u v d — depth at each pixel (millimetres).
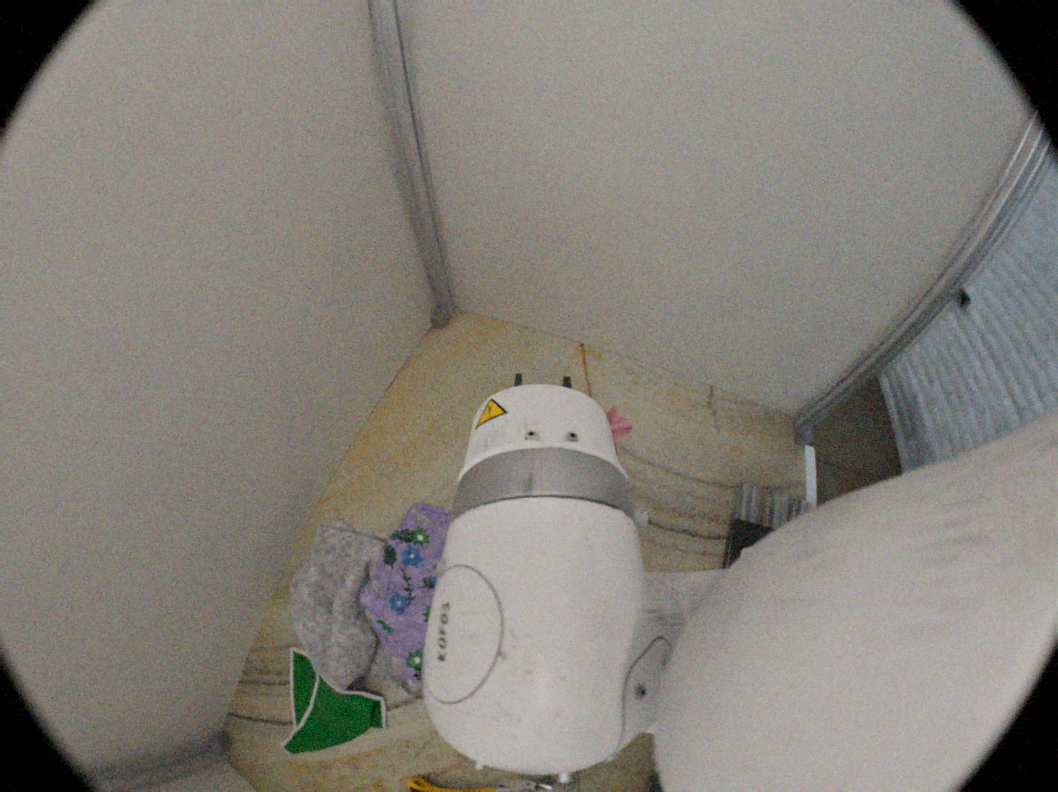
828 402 381
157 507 165
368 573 339
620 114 245
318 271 309
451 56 228
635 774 209
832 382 378
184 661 161
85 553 79
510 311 577
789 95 147
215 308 201
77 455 84
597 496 100
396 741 238
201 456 216
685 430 478
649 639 73
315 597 301
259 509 304
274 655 281
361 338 425
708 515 403
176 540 185
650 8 136
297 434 352
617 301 466
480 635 66
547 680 54
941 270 149
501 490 101
